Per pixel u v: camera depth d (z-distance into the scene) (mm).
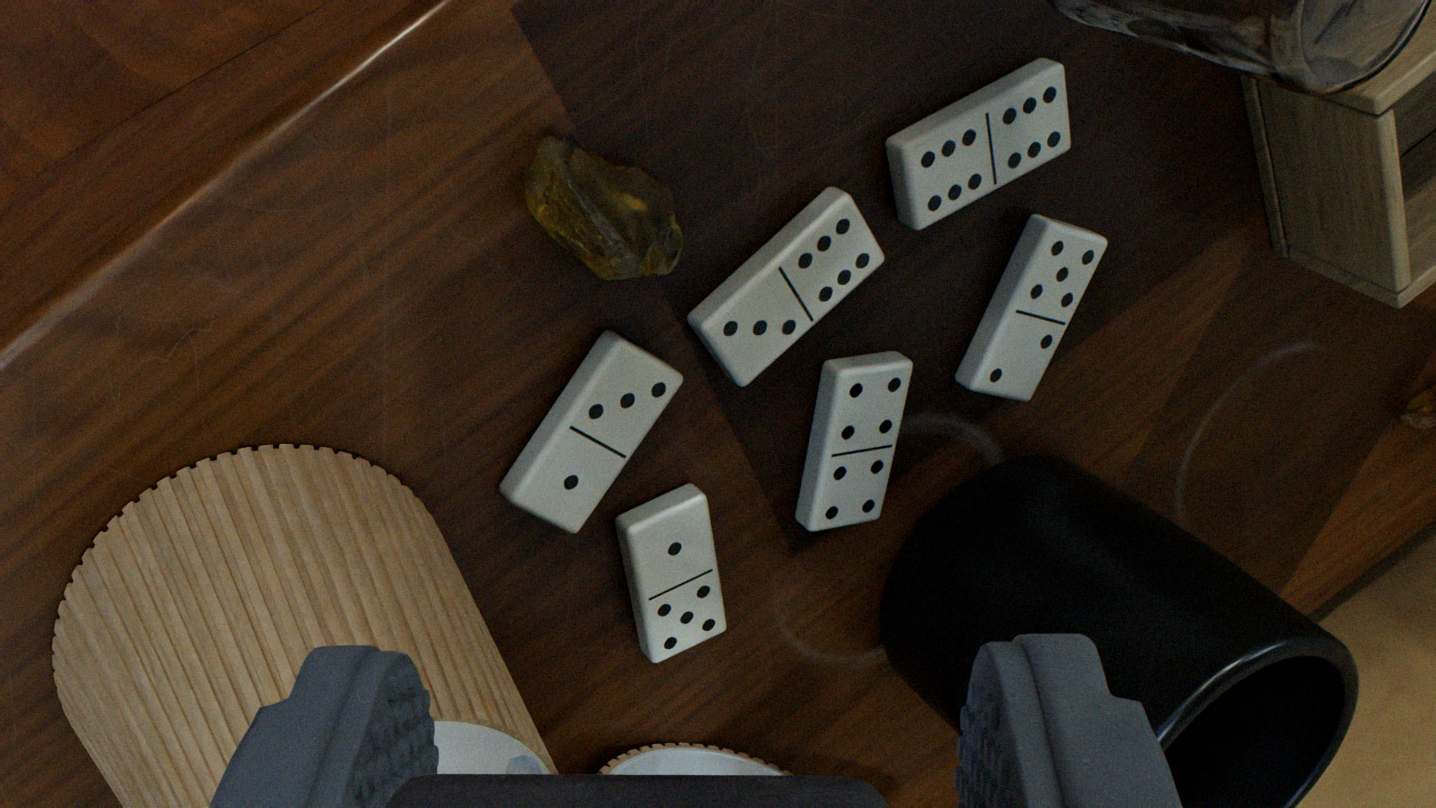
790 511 389
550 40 294
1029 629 358
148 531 332
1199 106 337
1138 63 326
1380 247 328
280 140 297
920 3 305
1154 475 414
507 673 312
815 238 328
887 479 378
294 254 312
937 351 367
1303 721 352
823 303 339
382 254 317
